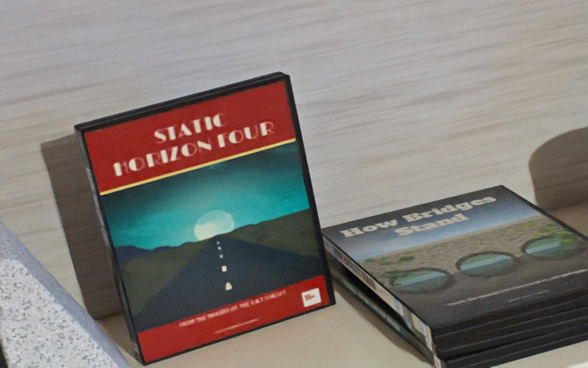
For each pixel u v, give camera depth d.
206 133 1.022
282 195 1.060
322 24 1.107
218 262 1.056
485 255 1.059
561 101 1.183
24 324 0.957
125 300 1.037
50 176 1.091
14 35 1.049
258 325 1.085
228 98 1.021
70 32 1.059
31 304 0.954
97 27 1.063
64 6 1.051
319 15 1.104
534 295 0.993
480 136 1.175
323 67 1.119
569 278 1.009
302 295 1.092
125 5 1.062
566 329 1.002
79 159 1.093
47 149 1.084
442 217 1.128
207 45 1.089
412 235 1.106
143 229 1.025
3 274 0.942
